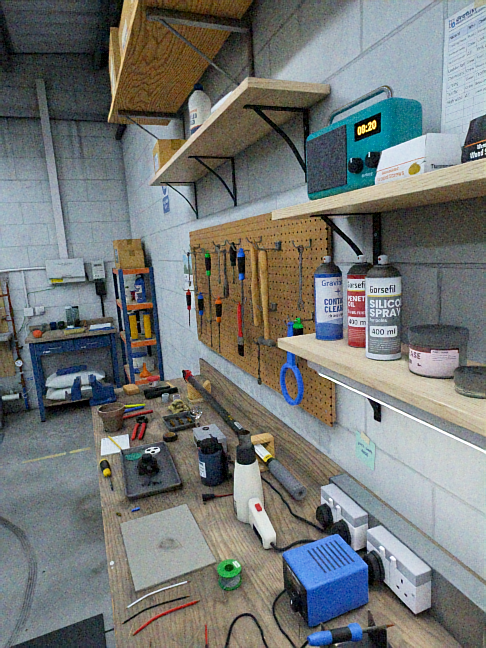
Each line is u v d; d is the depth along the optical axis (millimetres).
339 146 807
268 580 932
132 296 4046
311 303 1193
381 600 862
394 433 964
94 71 4460
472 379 563
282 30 1202
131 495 1259
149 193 3462
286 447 1487
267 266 1333
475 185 521
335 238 1086
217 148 1504
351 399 1109
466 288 737
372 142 732
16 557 2359
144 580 945
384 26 839
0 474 3301
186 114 2195
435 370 652
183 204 2481
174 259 2892
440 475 848
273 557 1000
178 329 3056
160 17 1274
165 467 1445
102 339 4421
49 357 4712
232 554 1019
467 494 791
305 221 1168
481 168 464
